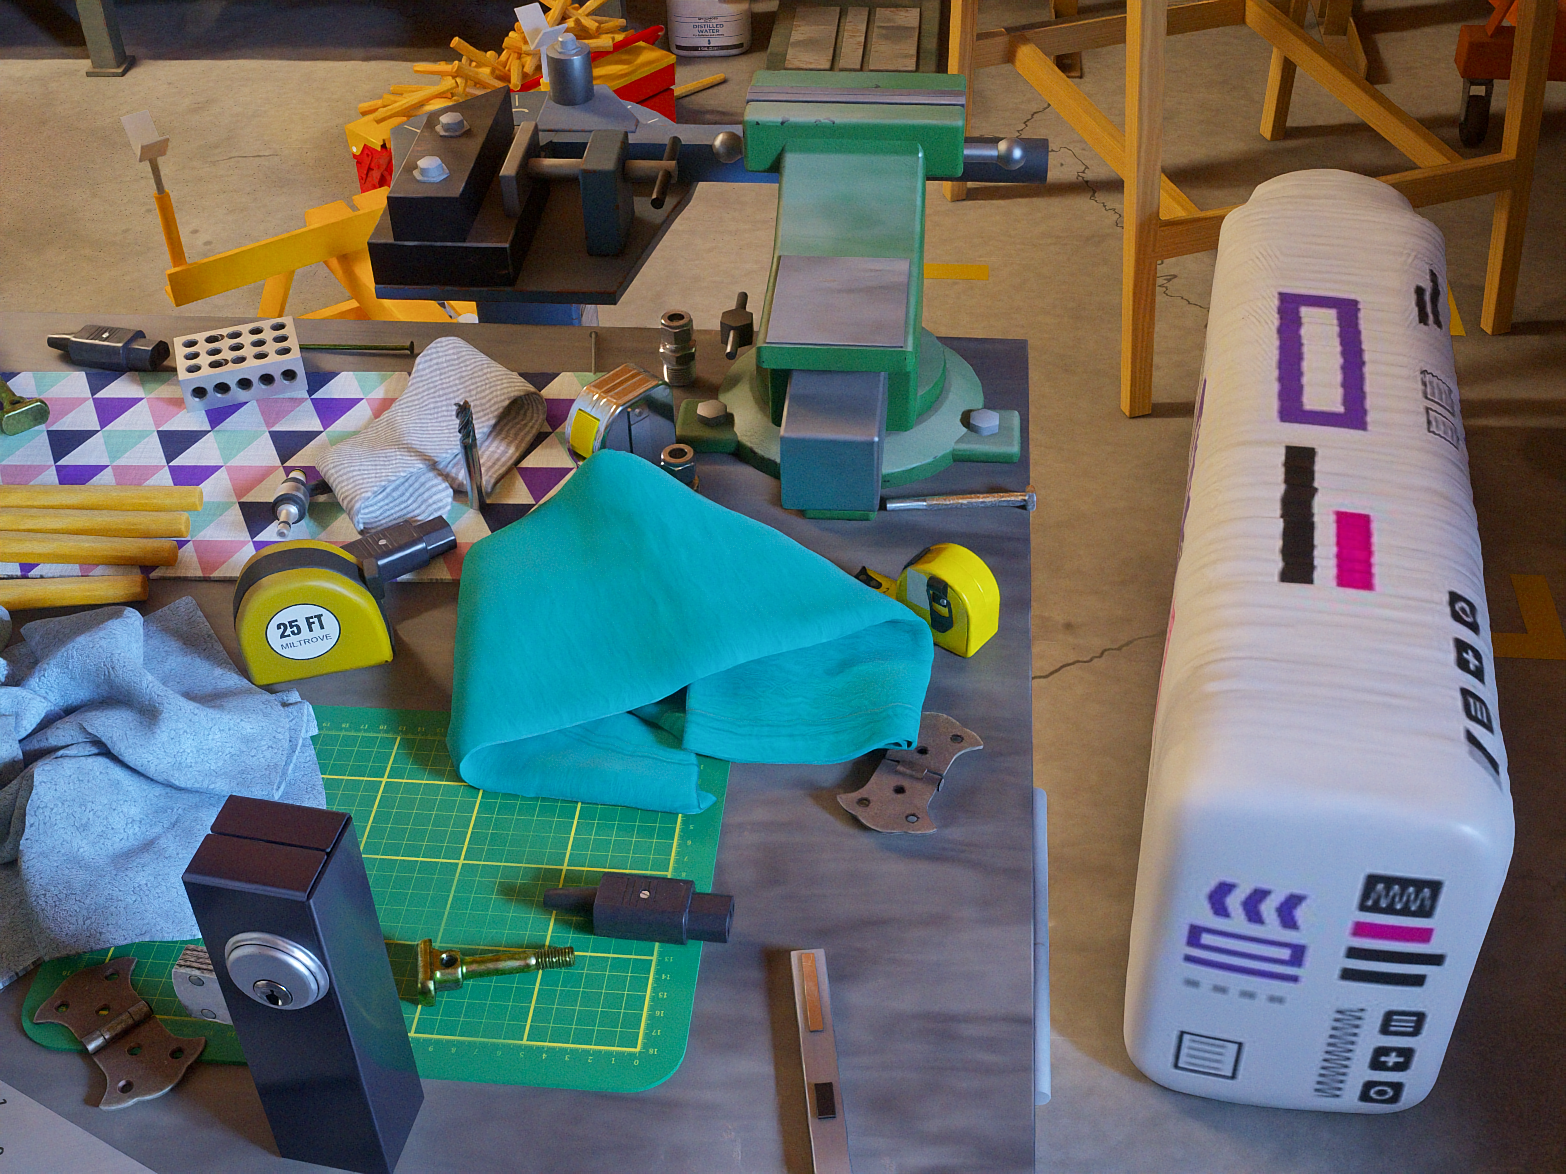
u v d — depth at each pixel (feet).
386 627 3.300
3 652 3.340
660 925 2.777
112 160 11.068
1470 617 5.755
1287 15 10.366
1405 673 5.492
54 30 12.519
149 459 3.777
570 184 4.643
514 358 4.034
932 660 3.250
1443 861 5.103
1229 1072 5.840
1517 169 8.828
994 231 10.168
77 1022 2.719
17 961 2.802
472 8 12.563
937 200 10.437
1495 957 6.413
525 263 4.363
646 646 3.192
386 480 3.561
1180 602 6.043
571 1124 2.594
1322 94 11.324
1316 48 9.727
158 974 2.793
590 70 4.702
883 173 3.550
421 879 2.924
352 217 7.044
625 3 11.520
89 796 2.919
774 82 3.650
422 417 3.794
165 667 3.302
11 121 11.505
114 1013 2.730
